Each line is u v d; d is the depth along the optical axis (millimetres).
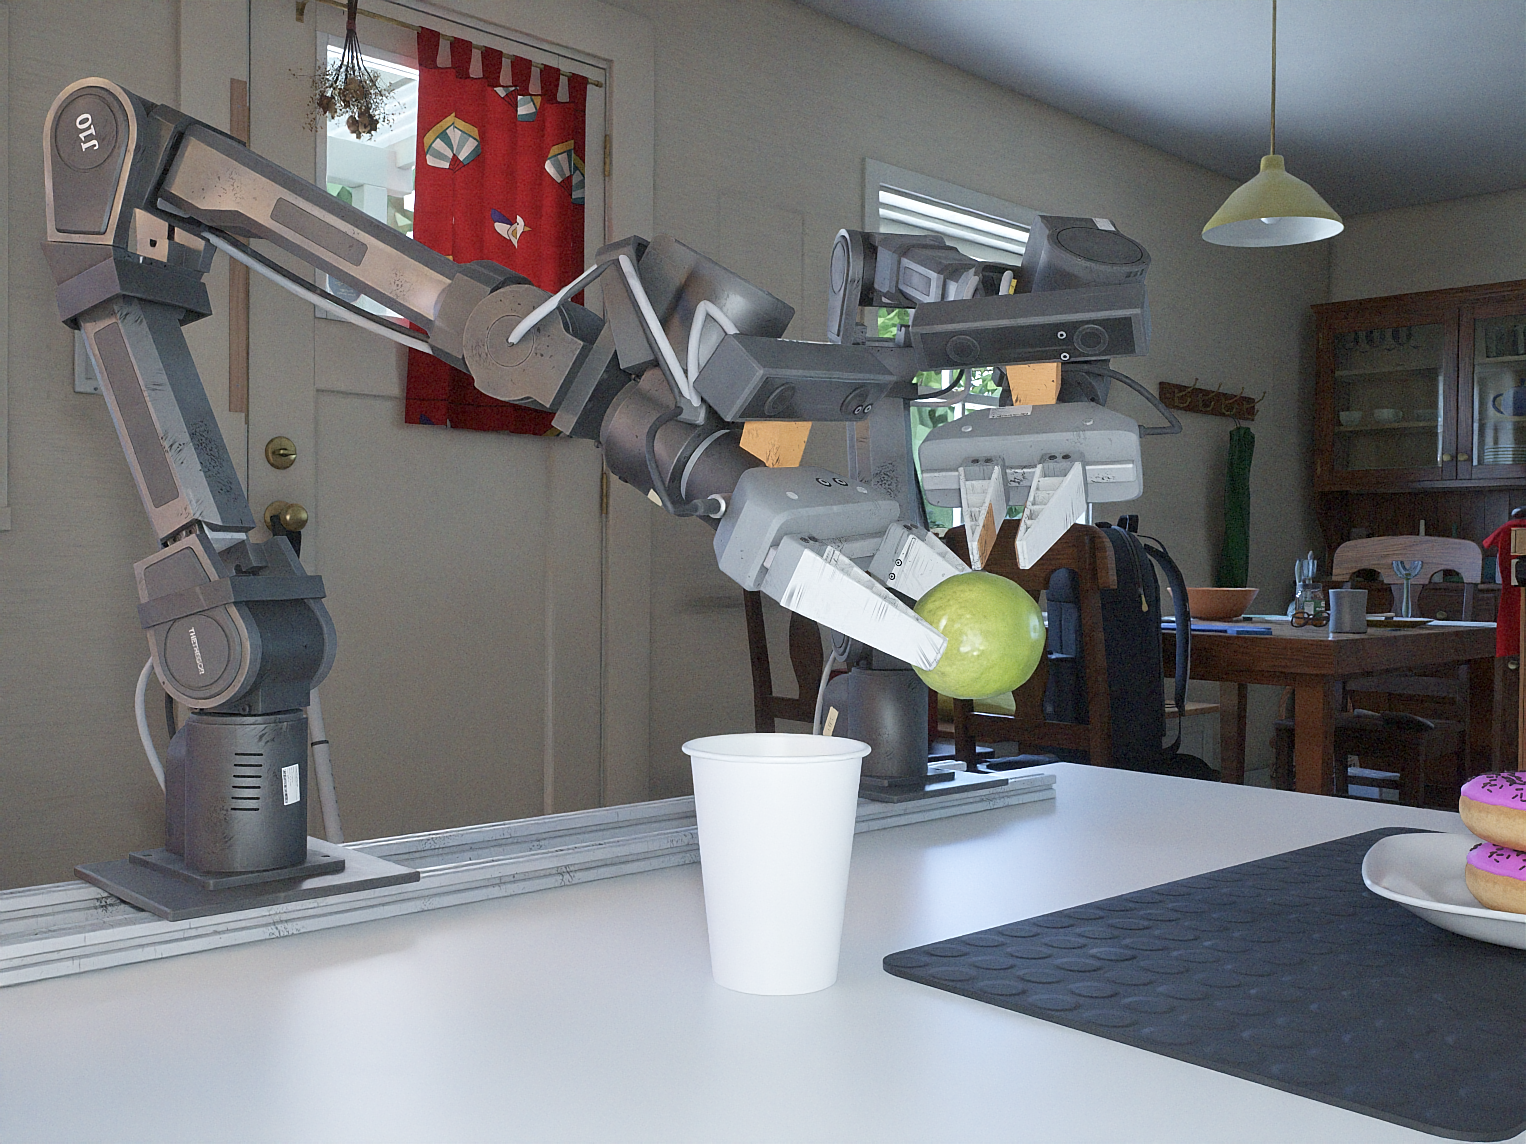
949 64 4259
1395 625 3517
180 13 2636
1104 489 761
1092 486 762
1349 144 5033
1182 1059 582
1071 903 851
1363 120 4760
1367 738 3989
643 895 861
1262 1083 556
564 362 709
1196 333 5326
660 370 706
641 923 795
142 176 783
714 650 3623
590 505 3341
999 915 820
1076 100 4580
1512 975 697
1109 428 747
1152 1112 528
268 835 779
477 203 3055
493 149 3105
